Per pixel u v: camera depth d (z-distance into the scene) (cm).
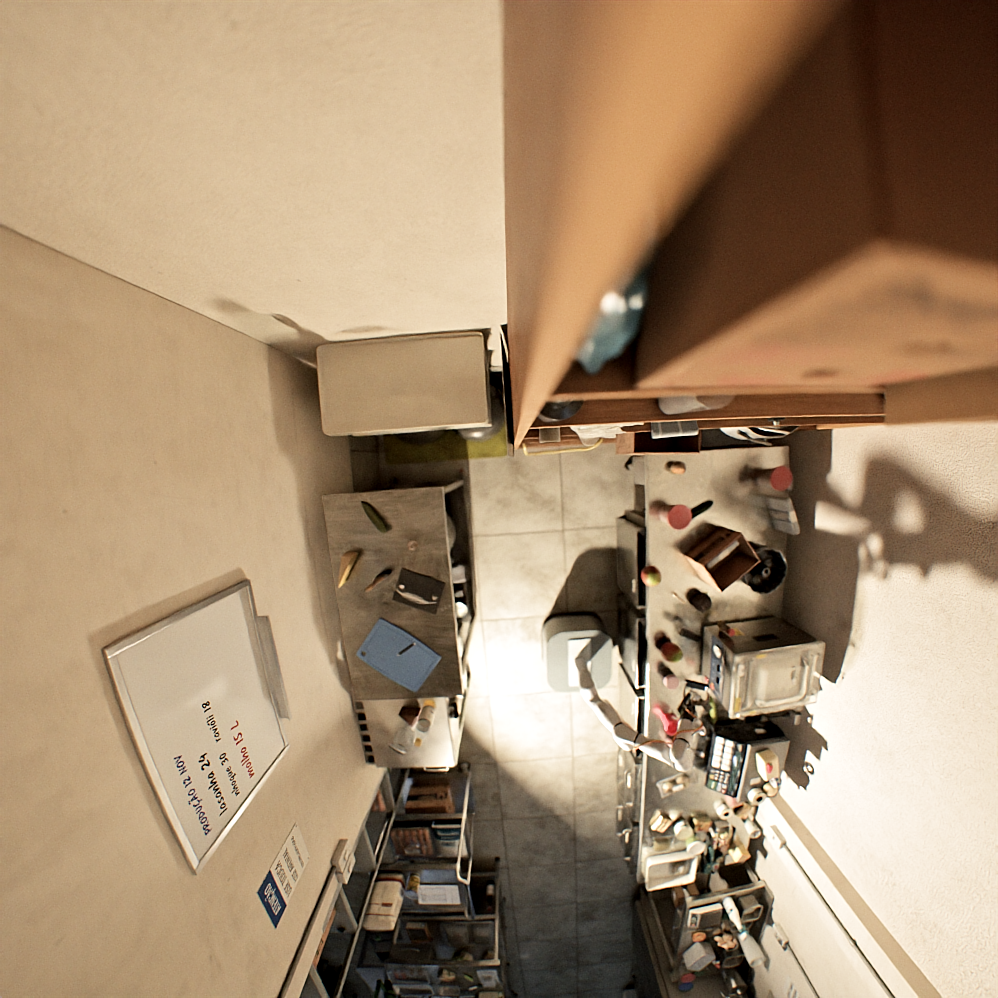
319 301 99.2
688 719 145.6
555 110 8.7
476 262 87.5
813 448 170.0
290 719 116.6
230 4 25.9
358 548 151.1
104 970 49.7
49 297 51.7
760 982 190.0
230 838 85.2
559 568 252.2
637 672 197.4
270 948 86.6
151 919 57.4
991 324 15.8
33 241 48.1
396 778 271.6
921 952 102.8
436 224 70.7
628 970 317.7
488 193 62.6
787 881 179.4
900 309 15.5
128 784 60.8
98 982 49.0
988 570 93.1
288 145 45.3
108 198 44.7
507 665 260.7
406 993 199.7
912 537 121.0
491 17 31.1
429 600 154.2
